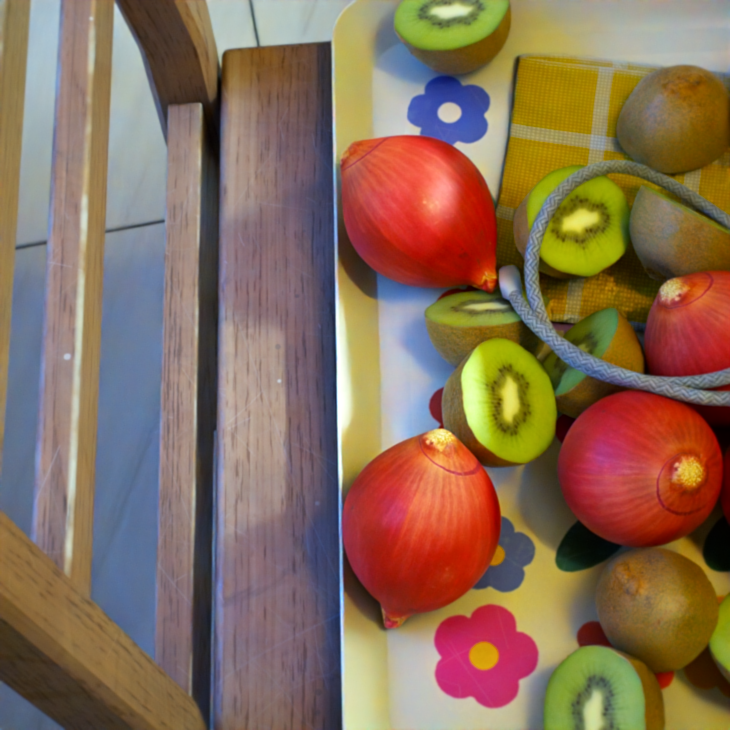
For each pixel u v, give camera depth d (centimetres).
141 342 146.0
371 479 84.7
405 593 84.4
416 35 97.6
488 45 96.8
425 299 95.4
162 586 90.9
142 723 76.1
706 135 94.9
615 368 85.8
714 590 85.2
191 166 100.2
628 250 95.2
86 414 74.9
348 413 91.6
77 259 75.9
